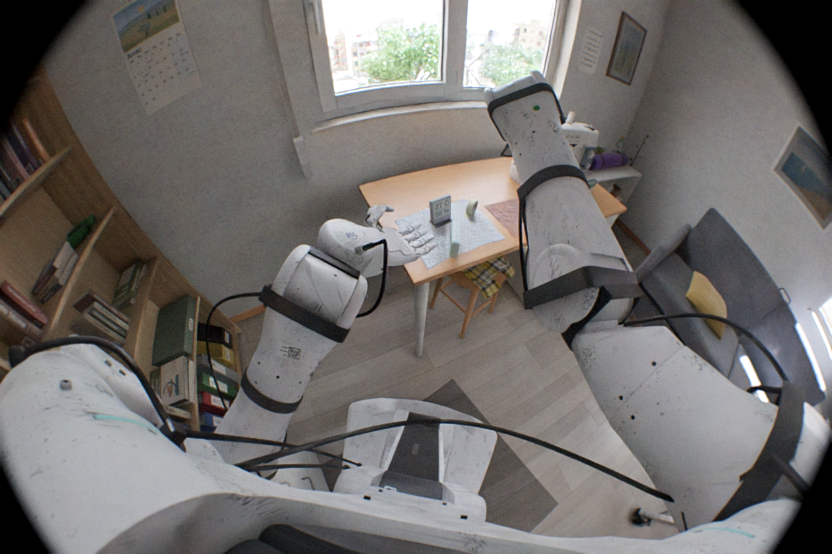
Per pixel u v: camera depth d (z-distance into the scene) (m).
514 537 0.084
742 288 0.771
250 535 0.054
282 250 1.221
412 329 1.418
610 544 0.051
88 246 0.367
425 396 1.208
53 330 0.210
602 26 0.637
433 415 0.864
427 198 0.896
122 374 0.095
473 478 0.686
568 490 0.882
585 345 0.179
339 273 0.277
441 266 0.710
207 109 0.549
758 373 0.635
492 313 1.465
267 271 1.277
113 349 0.074
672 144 1.110
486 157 1.275
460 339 1.378
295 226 1.147
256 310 1.456
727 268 0.868
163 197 0.679
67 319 0.350
